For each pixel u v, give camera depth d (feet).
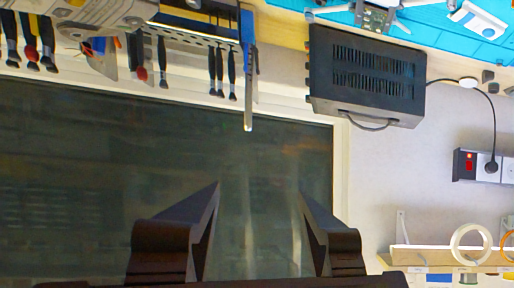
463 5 1.926
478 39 2.302
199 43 2.139
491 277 3.648
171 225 0.472
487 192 3.477
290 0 1.988
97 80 2.428
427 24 2.161
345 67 2.342
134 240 0.445
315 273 0.684
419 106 2.574
